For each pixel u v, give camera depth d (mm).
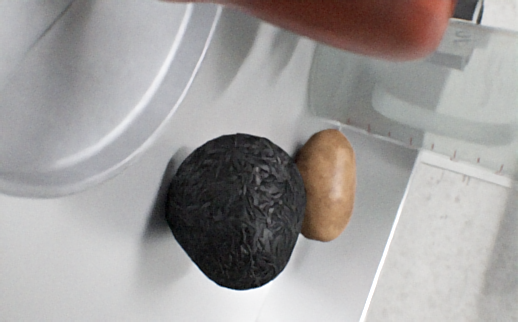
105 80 159
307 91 536
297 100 515
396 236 641
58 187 137
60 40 139
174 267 372
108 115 165
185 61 185
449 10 109
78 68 148
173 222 329
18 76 130
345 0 99
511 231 626
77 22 143
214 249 294
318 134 538
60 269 262
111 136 168
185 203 315
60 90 144
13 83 129
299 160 532
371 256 601
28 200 231
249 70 399
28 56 131
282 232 301
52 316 266
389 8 96
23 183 127
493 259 612
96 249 285
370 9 98
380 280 617
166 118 174
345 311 573
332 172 513
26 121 136
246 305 538
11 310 239
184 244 320
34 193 129
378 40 101
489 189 657
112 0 153
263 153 314
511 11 799
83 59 148
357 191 645
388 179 648
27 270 242
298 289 592
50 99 141
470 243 625
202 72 337
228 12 347
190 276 400
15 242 230
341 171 516
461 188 662
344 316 571
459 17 596
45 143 144
